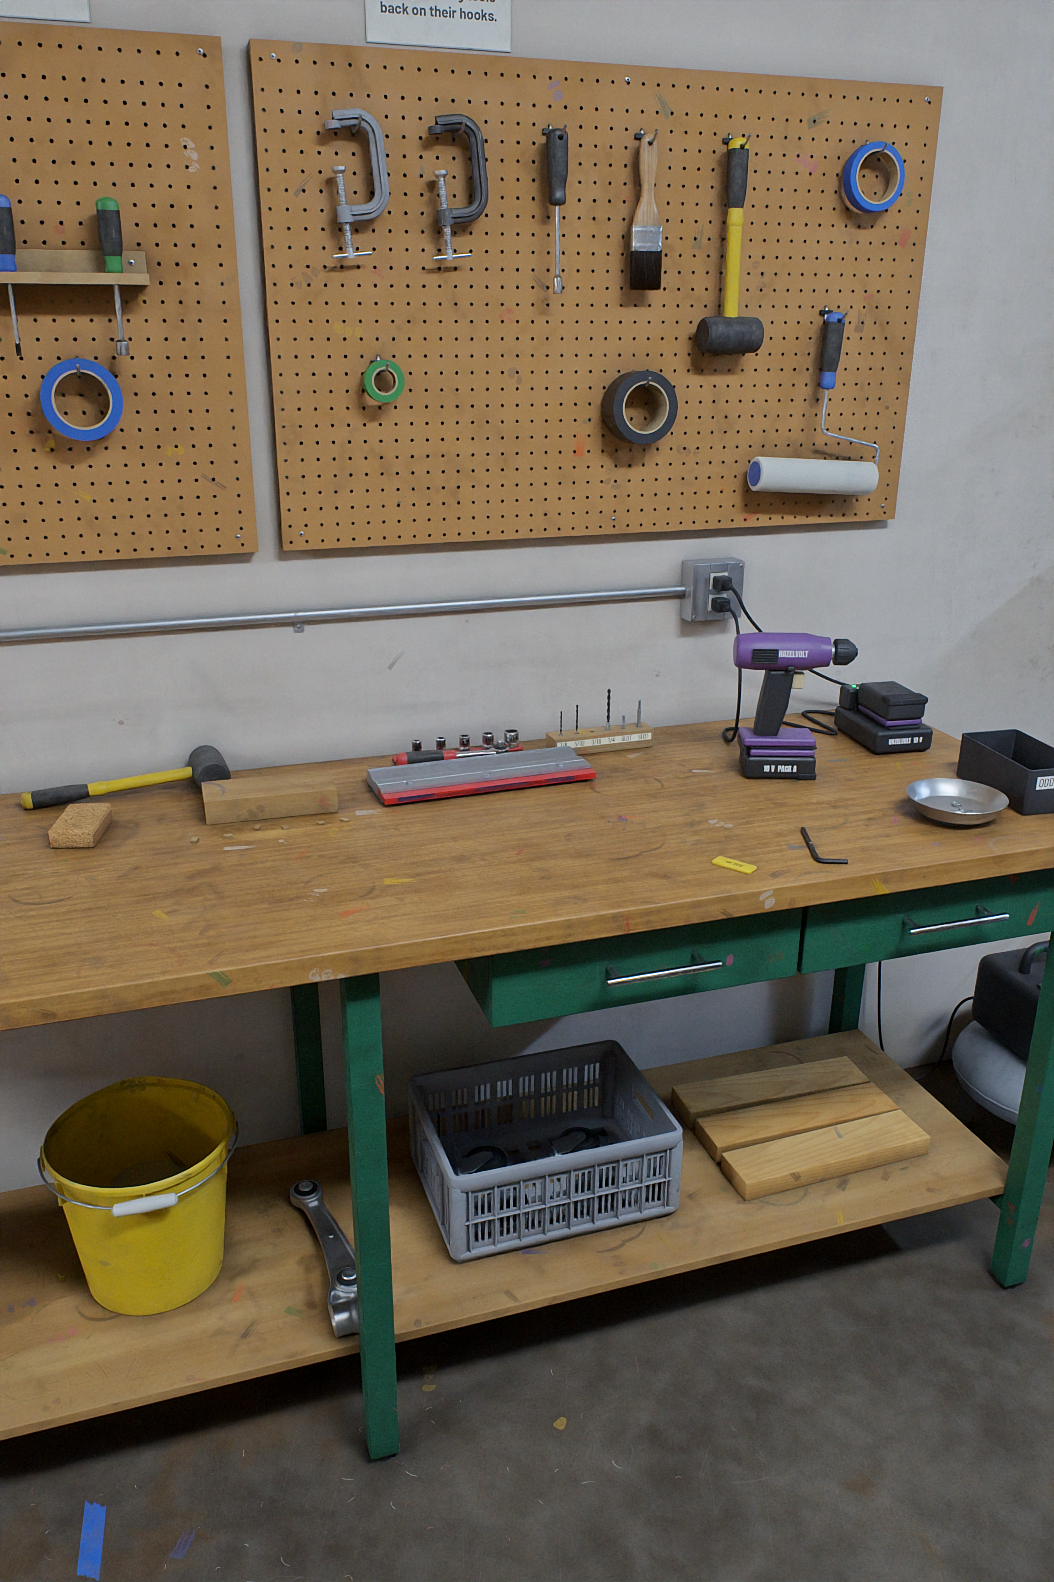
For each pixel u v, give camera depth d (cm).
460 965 176.9
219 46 168.9
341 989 157.3
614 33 186.5
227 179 174.7
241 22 170.9
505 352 195.4
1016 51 207.3
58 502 184.9
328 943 149.5
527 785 198.4
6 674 191.1
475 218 183.9
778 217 201.7
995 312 223.0
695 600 219.2
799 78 195.0
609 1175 199.2
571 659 220.5
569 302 195.8
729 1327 209.6
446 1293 189.9
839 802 194.0
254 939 150.4
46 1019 138.8
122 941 149.8
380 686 211.0
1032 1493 179.9
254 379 187.5
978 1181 215.0
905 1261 224.5
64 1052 216.1
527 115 184.3
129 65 166.4
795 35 195.0
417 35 178.1
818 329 210.7
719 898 162.5
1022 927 187.4
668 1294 216.7
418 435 195.6
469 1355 203.8
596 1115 230.4
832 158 201.1
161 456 184.7
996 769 194.4
